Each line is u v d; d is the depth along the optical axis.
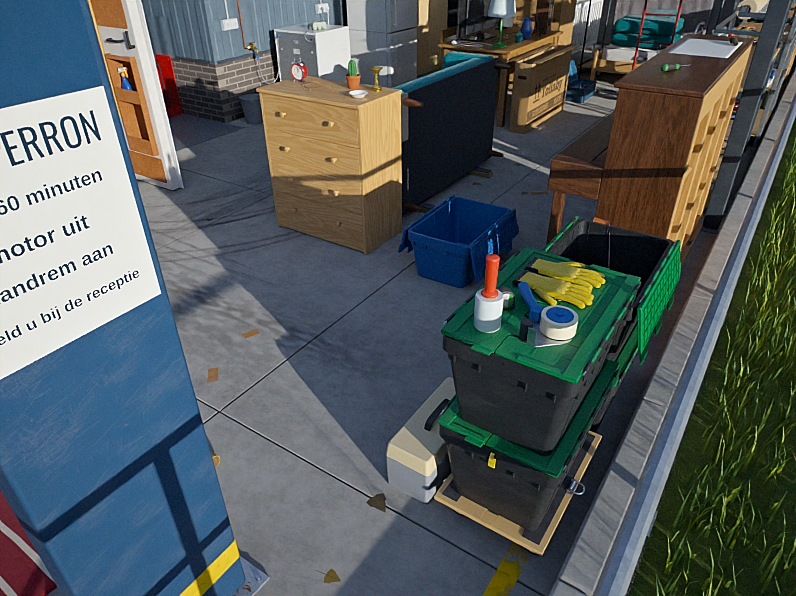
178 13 5.900
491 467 1.805
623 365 2.225
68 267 1.068
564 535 2.018
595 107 6.601
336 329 3.060
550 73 5.904
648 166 2.509
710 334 1.350
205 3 5.646
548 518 1.934
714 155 3.562
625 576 0.858
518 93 5.650
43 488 1.162
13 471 1.098
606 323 1.646
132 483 1.352
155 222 4.194
